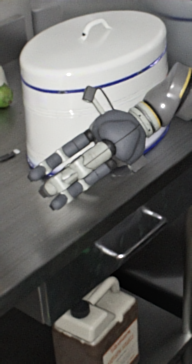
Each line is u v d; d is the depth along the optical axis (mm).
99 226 1251
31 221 1241
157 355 1811
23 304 1277
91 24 1316
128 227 1367
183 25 1474
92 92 1203
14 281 1119
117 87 1293
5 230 1220
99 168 1249
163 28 1391
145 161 1240
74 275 1270
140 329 1880
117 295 1663
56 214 1258
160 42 1356
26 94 1286
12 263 1153
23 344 1830
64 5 1645
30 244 1192
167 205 1465
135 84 1322
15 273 1134
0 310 1103
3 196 1297
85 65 1249
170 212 1487
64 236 1210
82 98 1207
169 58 1540
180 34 1490
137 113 1217
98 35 1339
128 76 1300
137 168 1235
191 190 1531
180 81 1222
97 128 1201
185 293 1788
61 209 1270
